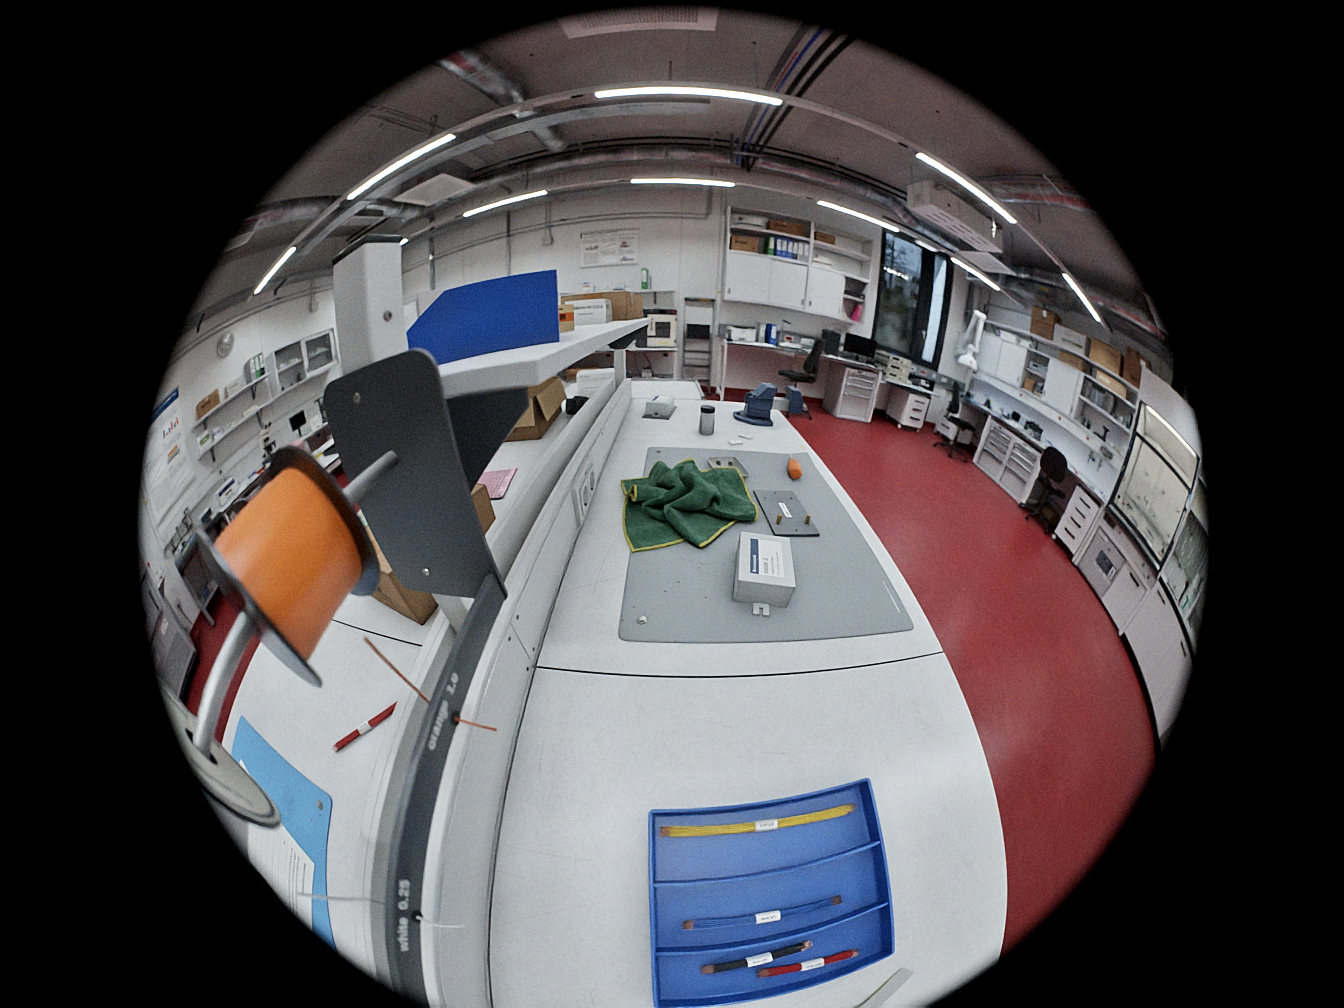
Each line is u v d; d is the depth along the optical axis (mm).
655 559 544
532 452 878
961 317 3516
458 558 229
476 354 249
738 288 3634
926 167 1034
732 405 1281
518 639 339
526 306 238
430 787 120
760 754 303
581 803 254
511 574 367
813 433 3708
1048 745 685
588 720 331
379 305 119
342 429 152
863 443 3629
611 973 96
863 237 2869
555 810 244
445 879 110
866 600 477
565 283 3786
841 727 320
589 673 379
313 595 84
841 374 4083
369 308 111
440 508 199
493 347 251
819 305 3681
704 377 4785
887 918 108
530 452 879
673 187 2532
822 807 243
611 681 373
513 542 473
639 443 925
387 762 169
